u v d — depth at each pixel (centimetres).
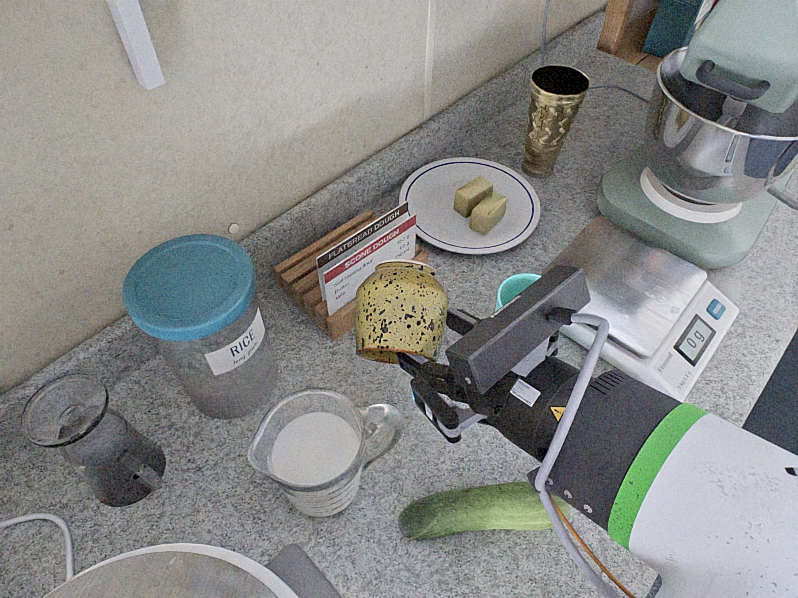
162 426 62.0
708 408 64.5
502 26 89.6
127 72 48.4
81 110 47.2
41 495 57.0
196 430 61.8
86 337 60.9
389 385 65.7
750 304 74.4
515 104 102.9
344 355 68.3
